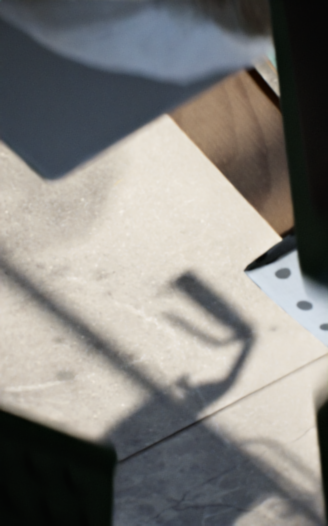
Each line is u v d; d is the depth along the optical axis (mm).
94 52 152
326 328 902
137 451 1761
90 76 204
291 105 72
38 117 209
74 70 203
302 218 66
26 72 202
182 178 1404
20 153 214
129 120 212
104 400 1667
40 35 153
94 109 209
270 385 1703
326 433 57
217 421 1740
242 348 1635
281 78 74
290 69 74
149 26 145
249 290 1556
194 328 1591
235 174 819
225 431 1760
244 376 1677
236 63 156
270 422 1762
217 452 1794
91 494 126
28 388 1624
